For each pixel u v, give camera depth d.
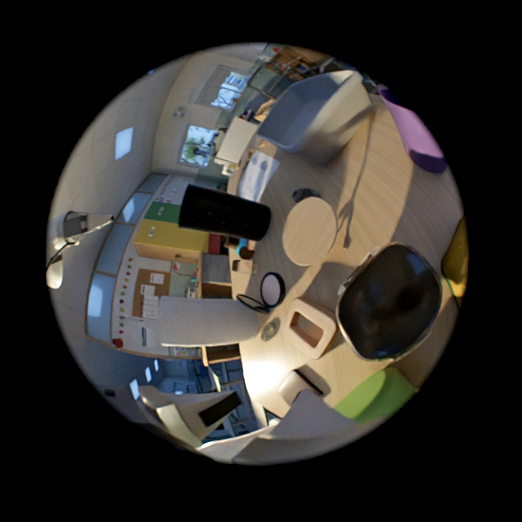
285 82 1.189
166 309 0.209
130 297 1.290
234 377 1.992
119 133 0.588
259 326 0.286
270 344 0.239
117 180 1.269
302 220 0.133
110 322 0.870
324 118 0.088
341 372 0.099
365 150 0.101
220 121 2.165
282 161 0.285
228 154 0.894
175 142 2.307
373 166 0.098
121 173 1.305
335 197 0.158
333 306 0.144
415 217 0.060
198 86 1.023
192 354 1.363
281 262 0.252
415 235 0.062
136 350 0.937
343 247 0.141
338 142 0.124
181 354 1.295
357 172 0.121
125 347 0.846
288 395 0.144
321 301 0.162
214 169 3.463
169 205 1.989
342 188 0.146
